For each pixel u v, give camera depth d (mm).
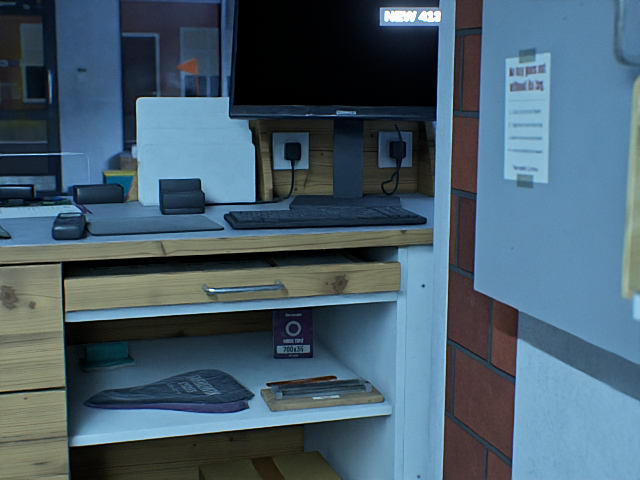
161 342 2223
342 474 2109
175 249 1593
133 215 1865
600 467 1168
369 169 2243
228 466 2119
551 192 1094
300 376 1970
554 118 1081
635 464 1099
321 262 1835
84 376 1962
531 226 1141
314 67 1946
